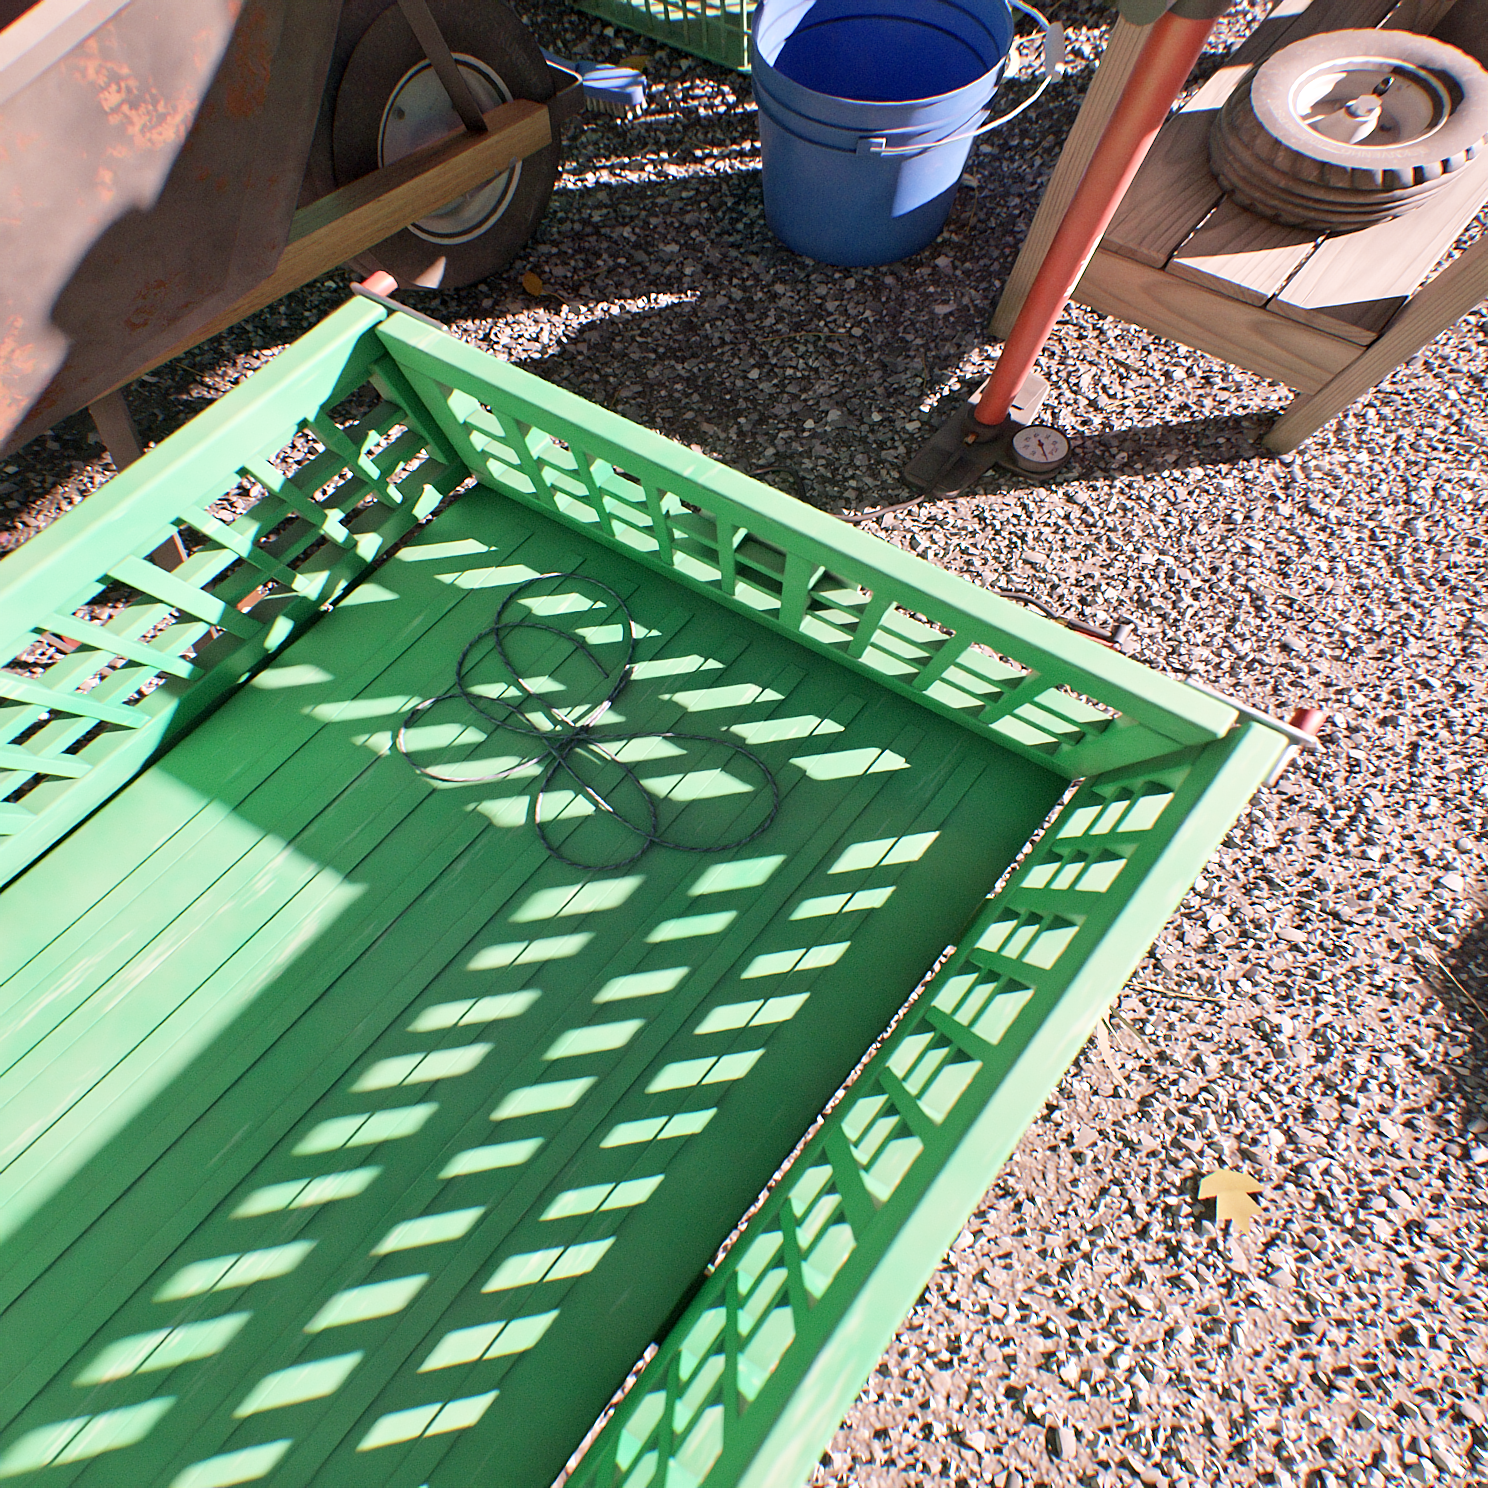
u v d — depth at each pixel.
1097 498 1.069
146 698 0.584
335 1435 0.476
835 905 0.574
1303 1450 0.749
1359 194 0.872
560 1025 0.545
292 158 0.670
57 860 0.579
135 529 0.465
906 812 0.596
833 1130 0.499
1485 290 0.792
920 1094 0.434
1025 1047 0.365
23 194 0.505
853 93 1.167
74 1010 0.547
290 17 0.579
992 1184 0.812
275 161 0.656
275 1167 0.518
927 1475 0.742
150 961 0.556
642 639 0.639
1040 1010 0.376
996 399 0.990
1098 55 1.342
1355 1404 0.759
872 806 0.598
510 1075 0.535
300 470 0.552
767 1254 0.477
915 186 1.059
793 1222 0.451
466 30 0.910
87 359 0.652
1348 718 0.971
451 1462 0.474
